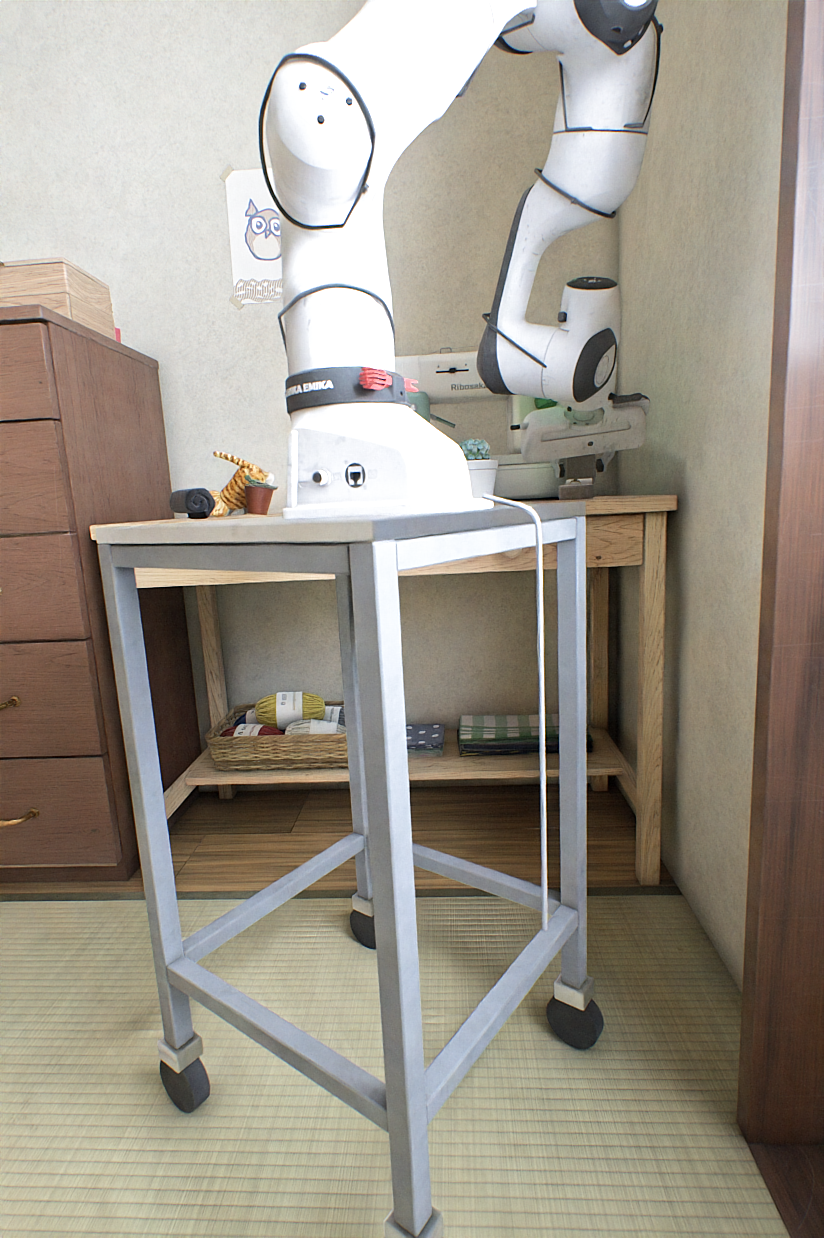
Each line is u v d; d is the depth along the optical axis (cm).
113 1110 80.1
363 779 101.2
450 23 59.3
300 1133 75.9
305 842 142.3
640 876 120.2
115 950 109.6
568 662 76.3
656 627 111.5
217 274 147.5
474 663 160.2
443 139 139.6
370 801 50.2
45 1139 76.8
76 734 121.3
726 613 93.5
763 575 63.0
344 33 57.8
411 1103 54.1
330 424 62.9
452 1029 89.6
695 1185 68.0
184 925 115.3
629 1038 86.6
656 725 114.7
